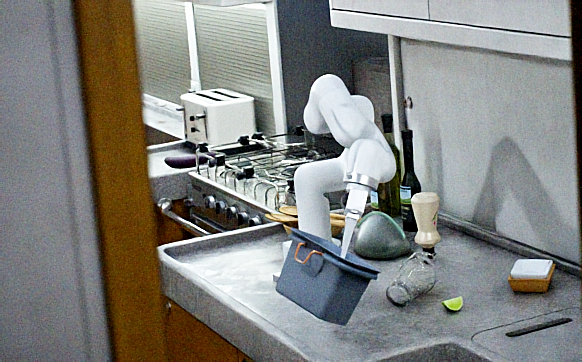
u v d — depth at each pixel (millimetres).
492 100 3373
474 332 2802
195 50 5355
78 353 1110
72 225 1096
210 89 5290
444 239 3522
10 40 1056
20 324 1085
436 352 2680
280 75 4629
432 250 3330
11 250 1075
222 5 4511
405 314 2954
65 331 1103
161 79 5827
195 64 5379
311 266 2743
